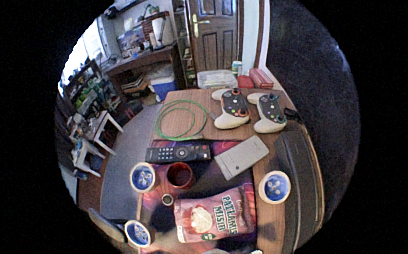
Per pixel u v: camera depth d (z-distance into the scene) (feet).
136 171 0.719
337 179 0.336
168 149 0.969
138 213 0.671
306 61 0.672
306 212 0.404
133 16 2.919
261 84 1.611
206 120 1.249
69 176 1.715
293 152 0.717
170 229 0.602
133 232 0.428
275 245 0.403
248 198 0.734
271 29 1.069
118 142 3.884
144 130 4.169
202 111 1.336
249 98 1.308
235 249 0.463
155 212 0.689
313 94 0.697
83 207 1.656
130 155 3.510
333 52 0.282
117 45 3.930
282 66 1.143
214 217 0.577
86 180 2.620
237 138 1.086
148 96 5.555
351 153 0.243
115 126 4.026
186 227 0.531
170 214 0.687
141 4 2.438
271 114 1.065
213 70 4.228
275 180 0.646
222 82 2.146
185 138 1.088
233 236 0.510
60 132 1.716
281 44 0.996
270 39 1.215
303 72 0.771
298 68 0.834
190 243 0.527
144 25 3.267
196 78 3.886
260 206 0.684
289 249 0.247
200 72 3.742
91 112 3.687
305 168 0.618
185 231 0.509
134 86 4.858
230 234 0.510
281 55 1.087
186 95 1.548
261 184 0.608
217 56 3.953
